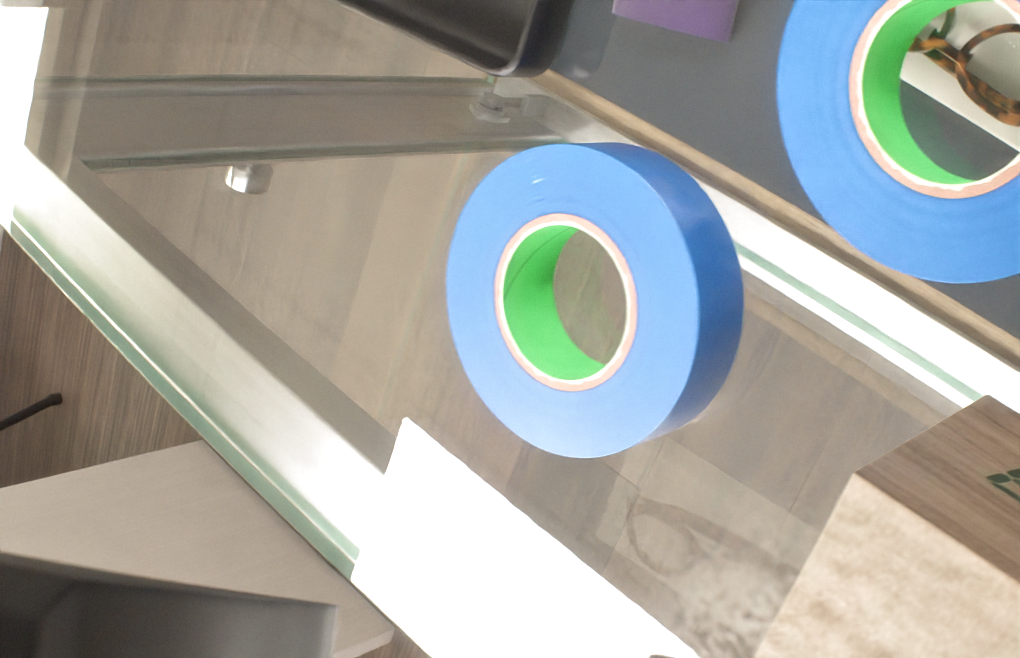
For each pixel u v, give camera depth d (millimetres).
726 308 254
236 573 1790
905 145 224
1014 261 201
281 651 103
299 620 107
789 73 224
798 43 222
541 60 276
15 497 1760
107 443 2292
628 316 257
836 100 219
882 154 215
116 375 2231
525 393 279
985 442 203
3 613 54
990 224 203
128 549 1752
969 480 187
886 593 175
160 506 1867
